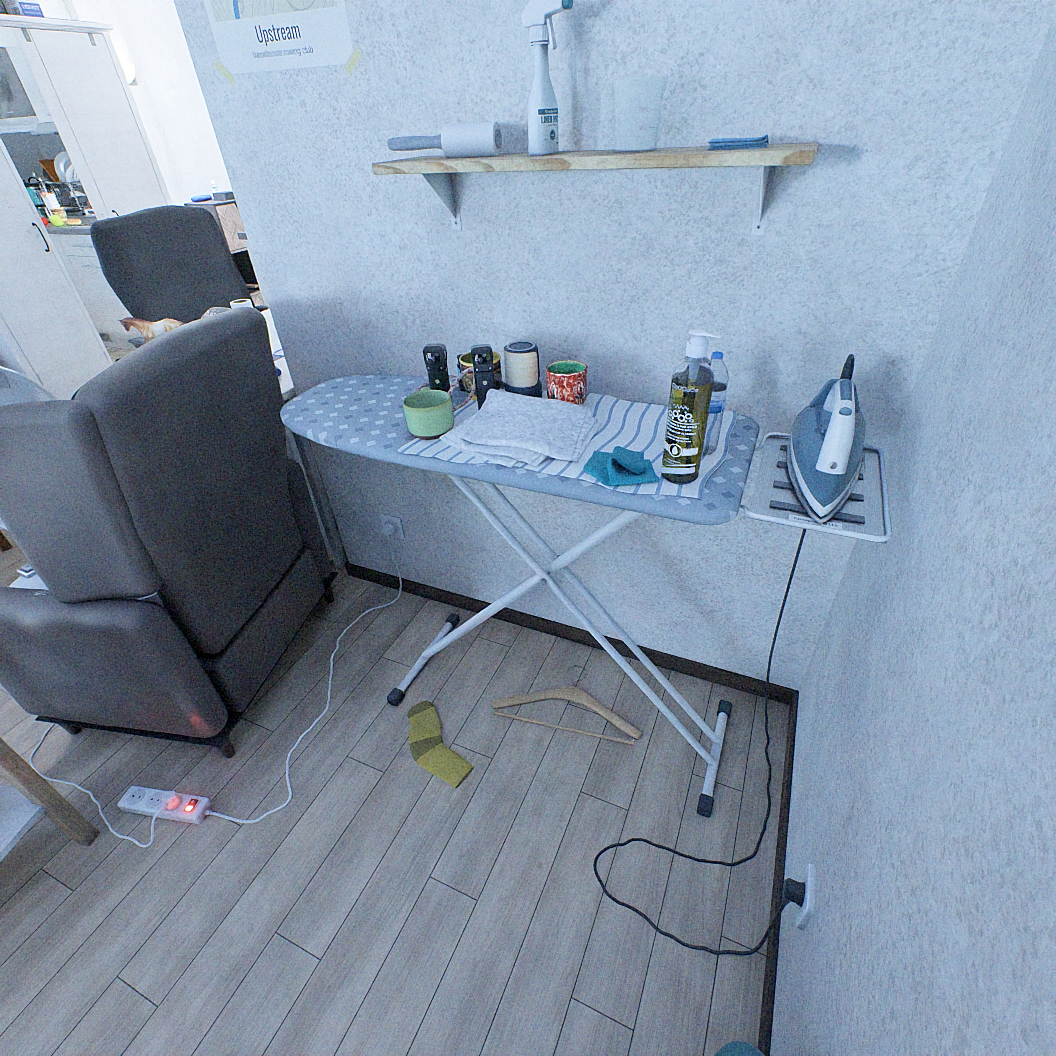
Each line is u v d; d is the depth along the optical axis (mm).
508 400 1135
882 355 1034
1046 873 369
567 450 1020
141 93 3752
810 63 856
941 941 483
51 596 1251
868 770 791
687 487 922
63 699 1429
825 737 1110
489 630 1897
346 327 1506
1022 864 396
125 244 2360
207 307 2606
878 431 1110
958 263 917
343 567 2194
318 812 1423
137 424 1032
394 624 1942
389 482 1784
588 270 1164
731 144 856
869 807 751
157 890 1295
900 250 938
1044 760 398
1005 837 424
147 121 3820
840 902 782
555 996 1103
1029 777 411
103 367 3451
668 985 1108
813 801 1088
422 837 1361
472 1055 1040
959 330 837
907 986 527
